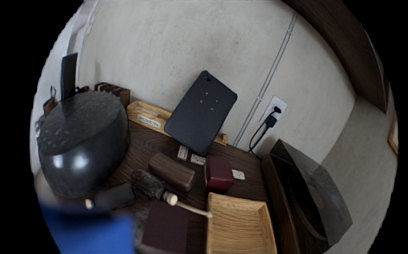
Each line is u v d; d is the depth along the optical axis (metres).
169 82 0.365
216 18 0.241
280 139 0.446
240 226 0.202
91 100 0.172
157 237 0.103
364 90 0.142
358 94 0.214
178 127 0.307
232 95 0.357
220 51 0.304
